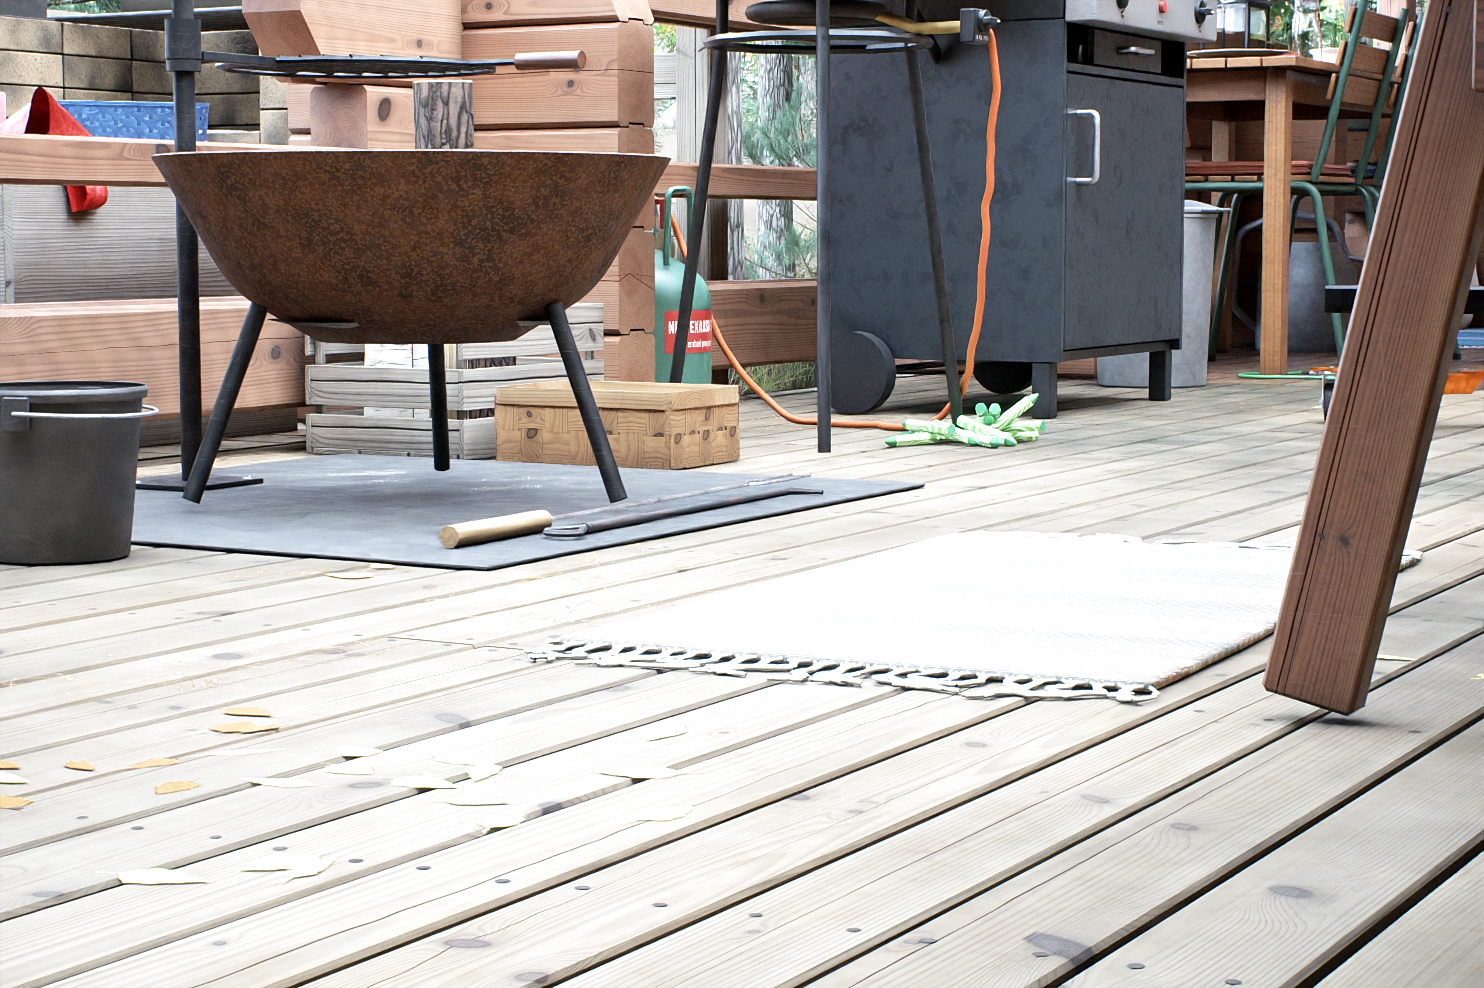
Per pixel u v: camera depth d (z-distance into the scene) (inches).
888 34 156.10
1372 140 253.50
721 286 203.07
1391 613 93.39
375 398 155.50
